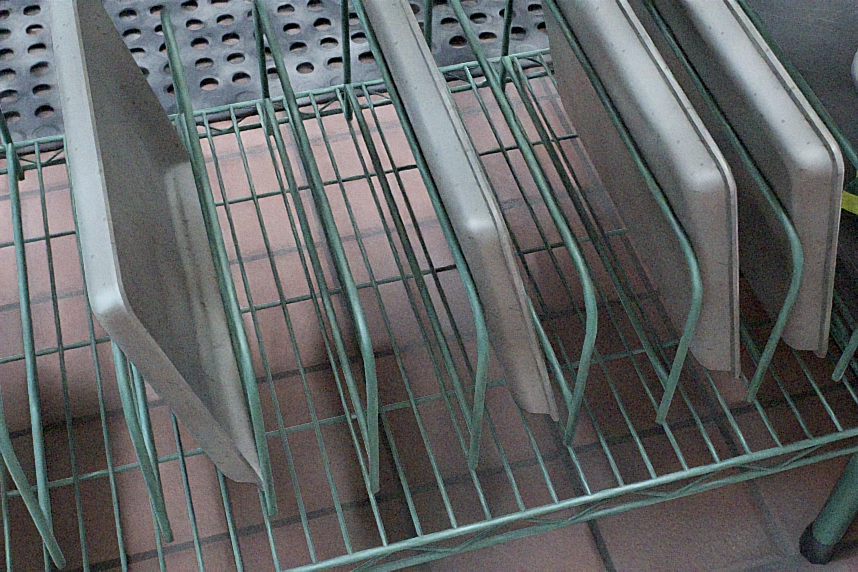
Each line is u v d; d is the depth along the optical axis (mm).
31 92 1368
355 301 710
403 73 762
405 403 864
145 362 679
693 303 747
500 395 1128
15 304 1188
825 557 1014
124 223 795
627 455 1089
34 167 1042
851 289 1012
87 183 690
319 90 1067
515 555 1025
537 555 1025
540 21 1462
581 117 973
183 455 831
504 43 1024
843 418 1118
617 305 1199
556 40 954
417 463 1081
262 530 1036
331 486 817
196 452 836
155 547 1024
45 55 1409
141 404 804
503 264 698
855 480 925
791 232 753
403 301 1198
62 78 753
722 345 842
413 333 1173
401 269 938
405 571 1014
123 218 797
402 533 1036
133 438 687
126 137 901
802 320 851
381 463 1080
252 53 1417
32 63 1399
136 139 935
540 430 1105
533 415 1115
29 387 812
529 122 1364
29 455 1079
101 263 652
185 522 1040
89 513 1044
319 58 1413
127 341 660
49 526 747
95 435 1094
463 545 817
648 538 1037
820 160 714
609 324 1183
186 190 985
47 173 1301
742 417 1117
